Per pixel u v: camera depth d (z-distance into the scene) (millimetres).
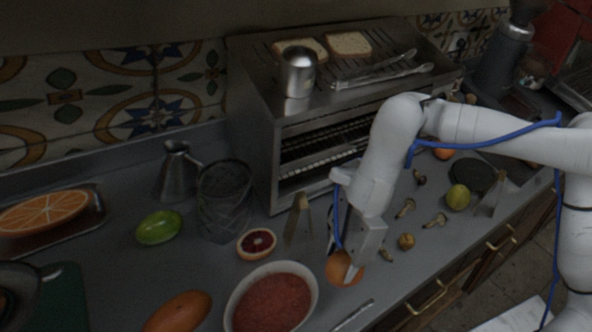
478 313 1553
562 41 1611
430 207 969
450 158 1165
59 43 539
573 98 1623
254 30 789
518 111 1460
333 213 592
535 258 1967
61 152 618
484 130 585
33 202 573
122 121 655
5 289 392
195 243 625
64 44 544
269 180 678
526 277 1833
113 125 648
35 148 593
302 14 880
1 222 547
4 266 396
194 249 617
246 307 561
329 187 842
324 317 619
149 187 669
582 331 640
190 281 580
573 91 1620
